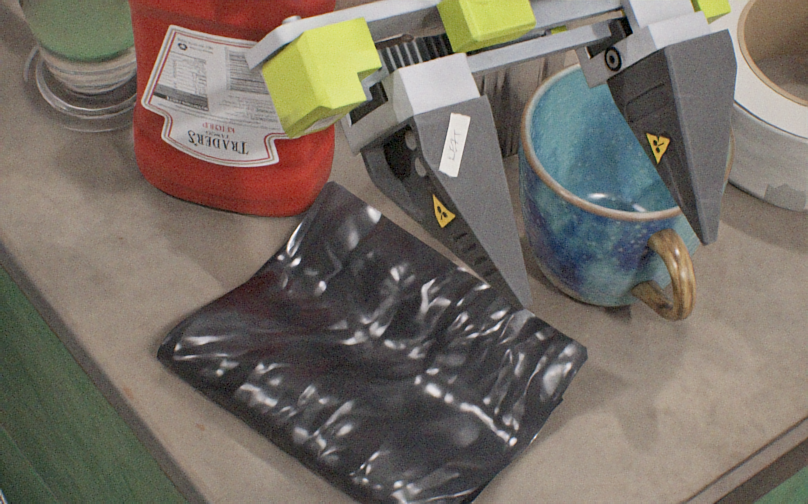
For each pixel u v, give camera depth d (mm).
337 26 576
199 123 841
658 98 633
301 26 580
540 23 619
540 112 835
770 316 864
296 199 867
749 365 847
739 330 858
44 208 878
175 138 853
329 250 854
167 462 813
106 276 858
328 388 806
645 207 881
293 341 825
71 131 906
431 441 799
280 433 798
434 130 578
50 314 854
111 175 892
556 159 867
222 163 856
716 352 851
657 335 855
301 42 571
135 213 879
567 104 850
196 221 878
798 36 950
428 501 777
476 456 802
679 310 793
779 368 847
